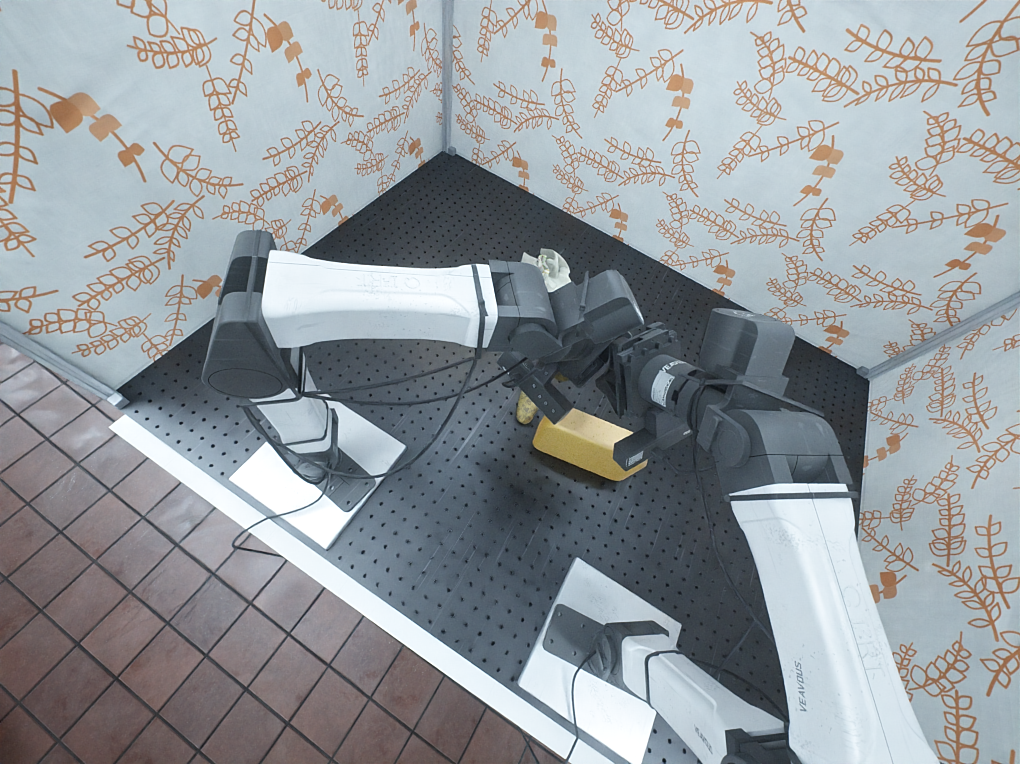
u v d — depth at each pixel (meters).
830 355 1.030
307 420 0.466
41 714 1.013
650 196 0.970
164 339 0.718
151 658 1.105
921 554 0.661
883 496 0.790
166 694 1.075
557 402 0.514
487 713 1.175
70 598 1.136
